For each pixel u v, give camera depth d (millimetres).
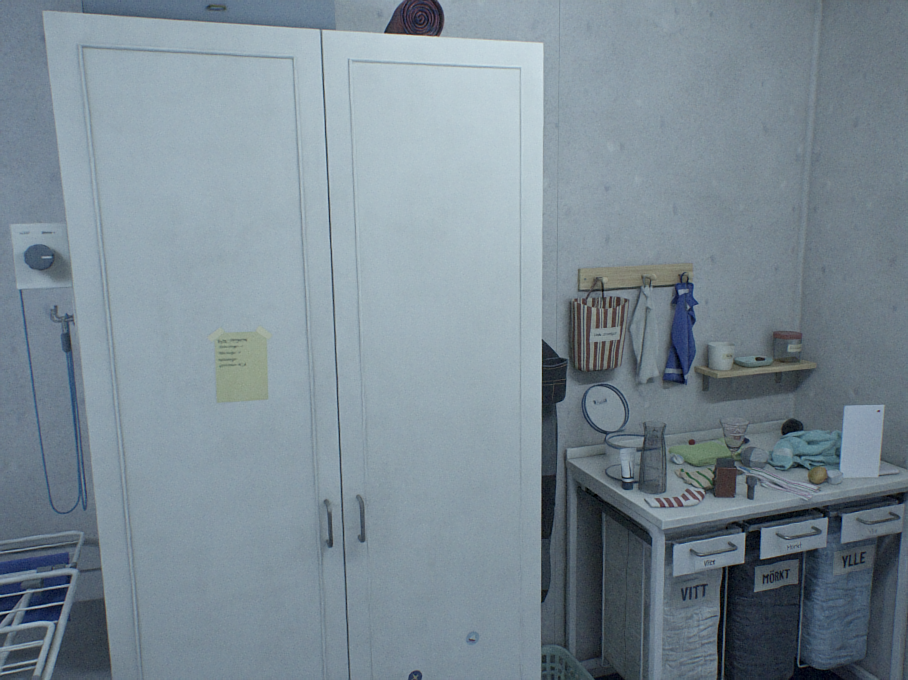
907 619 2545
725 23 2575
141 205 1527
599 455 2653
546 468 2573
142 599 1652
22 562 1936
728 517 2187
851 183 2613
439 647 1916
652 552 2172
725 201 2690
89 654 2210
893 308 2498
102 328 1539
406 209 1708
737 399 2848
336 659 1827
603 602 2543
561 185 2470
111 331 1545
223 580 1704
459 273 1775
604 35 2436
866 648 2586
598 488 2434
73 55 1448
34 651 2159
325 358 1701
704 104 2598
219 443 1653
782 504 2247
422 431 1807
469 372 1823
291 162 1609
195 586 1686
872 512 2402
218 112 1547
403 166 1690
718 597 2337
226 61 1537
